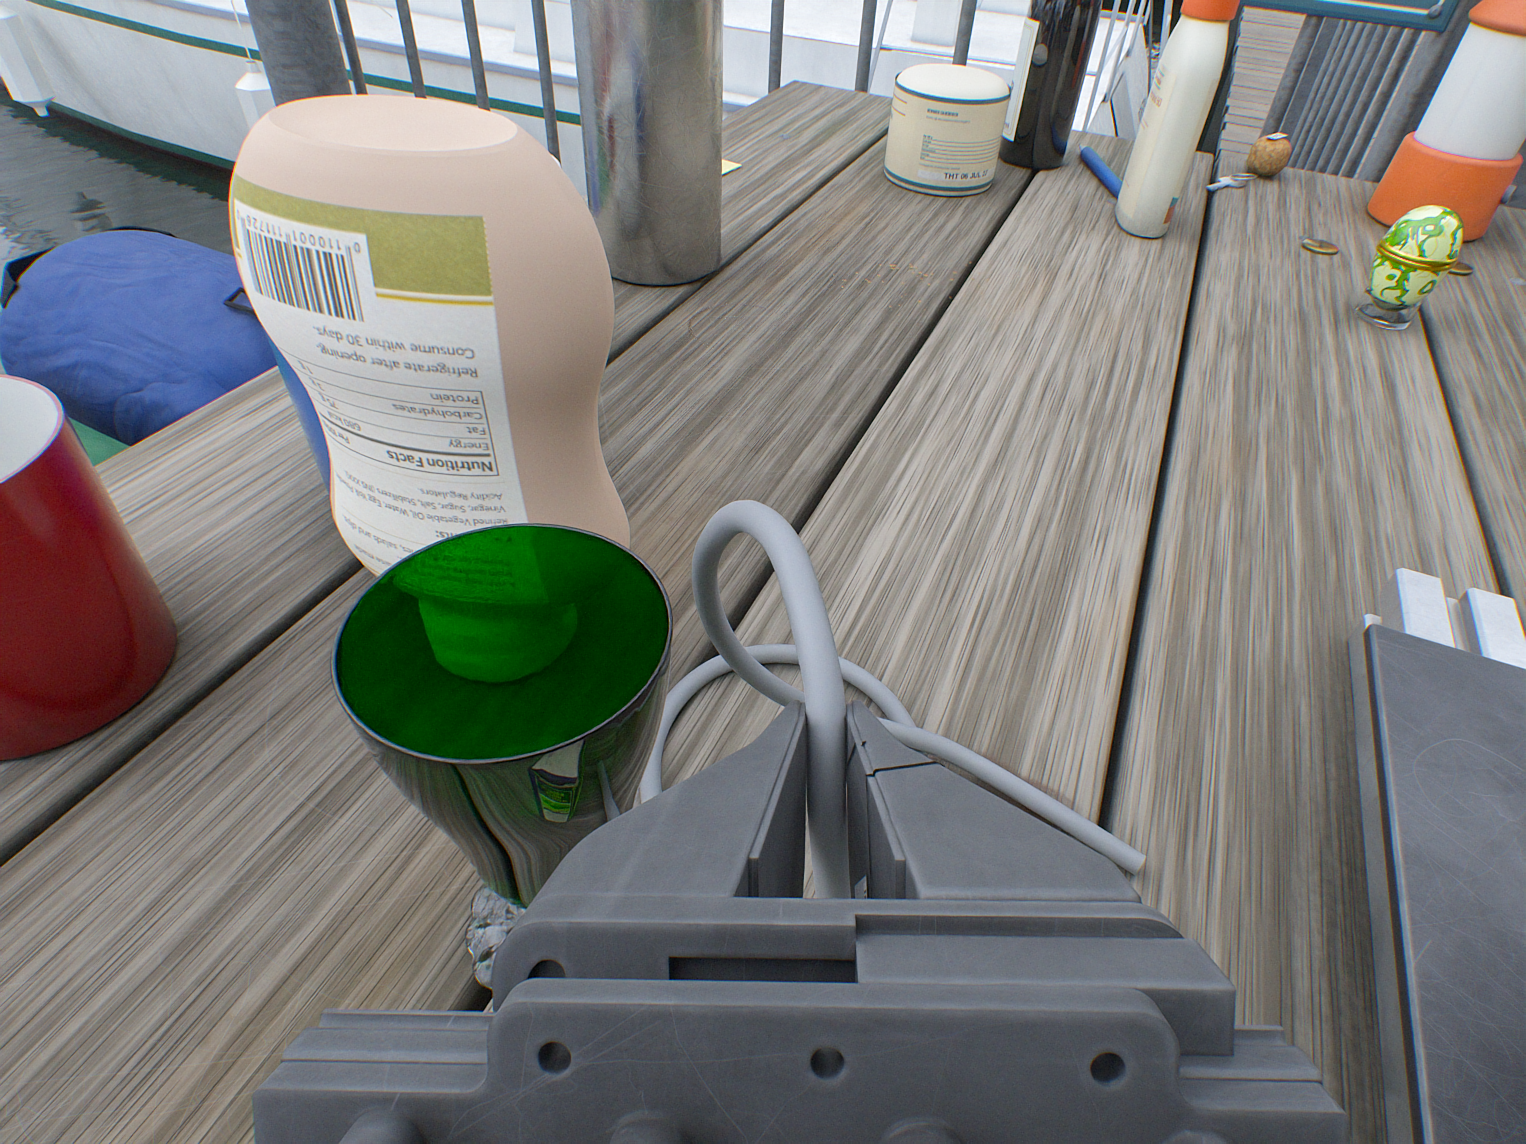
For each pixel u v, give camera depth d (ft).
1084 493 1.385
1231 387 1.668
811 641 0.496
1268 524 1.354
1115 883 0.269
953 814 0.328
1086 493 1.386
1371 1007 0.812
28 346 2.592
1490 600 1.046
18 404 0.912
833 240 2.077
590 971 0.248
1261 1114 0.204
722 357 1.632
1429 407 1.659
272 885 0.833
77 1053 0.718
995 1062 0.206
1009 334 1.775
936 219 2.219
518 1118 0.212
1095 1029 0.204
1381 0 2.582
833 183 2.368
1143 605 1.244
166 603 1.091
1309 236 2.296
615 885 0.270
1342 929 0.867
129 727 0.954
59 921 0.796
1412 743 0.850
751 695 1.041
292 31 3.659
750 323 1.739
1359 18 2.626
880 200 2.295
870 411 1.547
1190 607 1.202
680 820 0.324
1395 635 0.961
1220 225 2.315
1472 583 1.279
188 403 2.373
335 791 0.911
